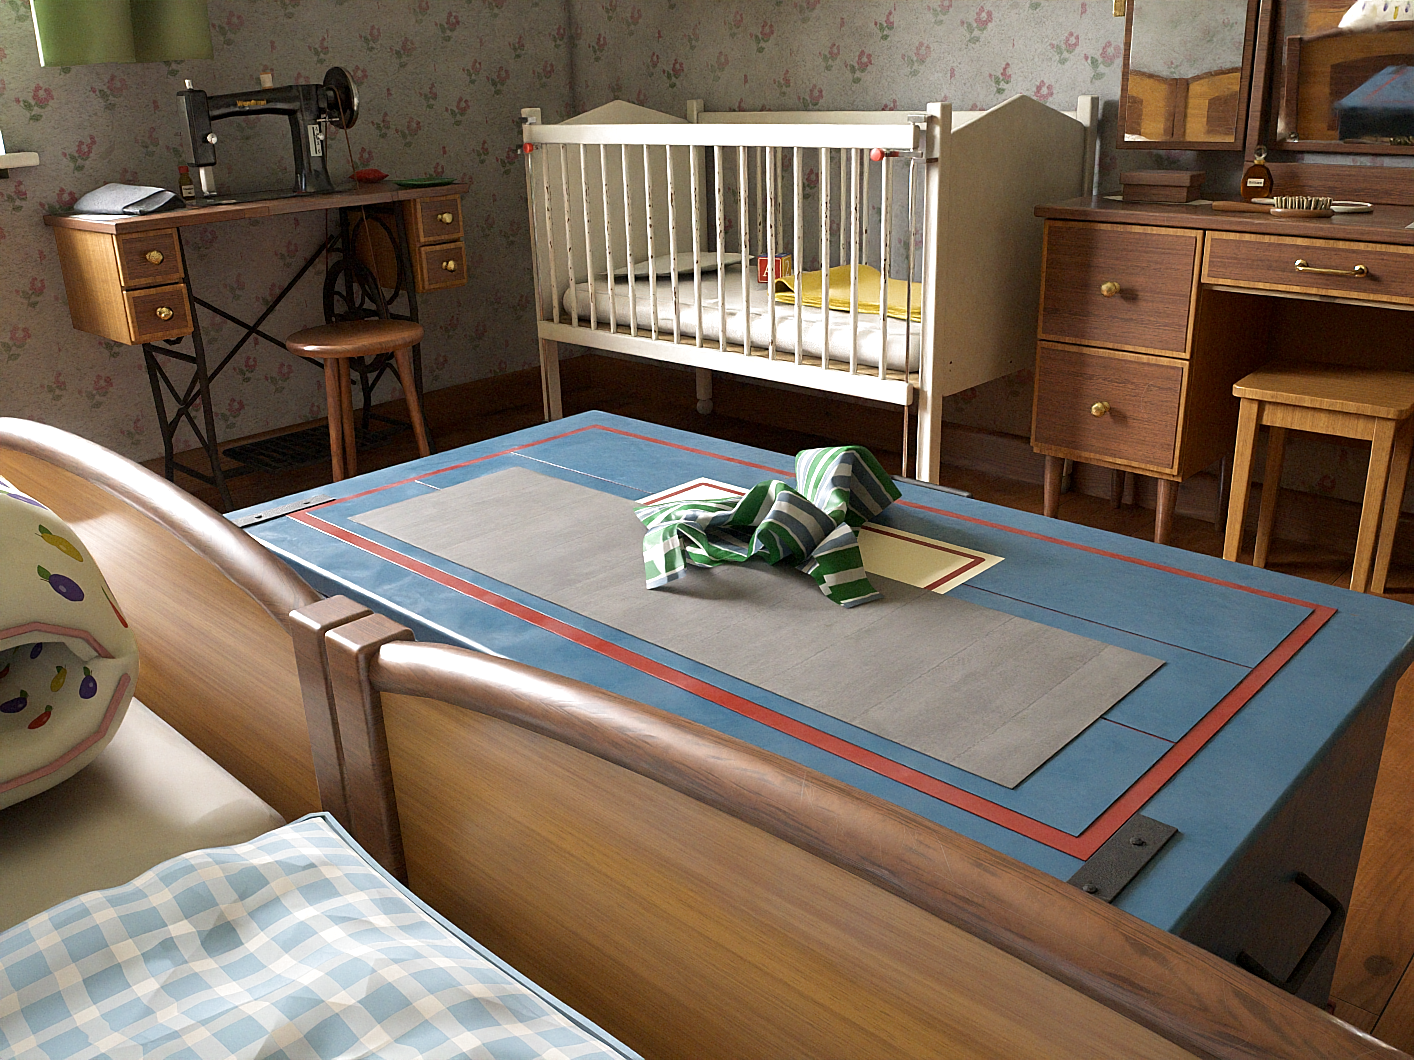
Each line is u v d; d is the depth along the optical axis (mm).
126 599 1168
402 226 3064
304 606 890
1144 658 938
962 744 828
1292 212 2088
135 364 3033
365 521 1295
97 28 2582
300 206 2773
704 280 3181
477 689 725
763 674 935
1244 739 825
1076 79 2695
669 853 643
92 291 2689
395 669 793
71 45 2653
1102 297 2332
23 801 917
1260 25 2331
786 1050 620
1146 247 2242
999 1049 513
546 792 713
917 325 2515
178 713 1153
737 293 2925
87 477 1132
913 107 3007
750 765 581
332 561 1197
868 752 826
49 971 607
